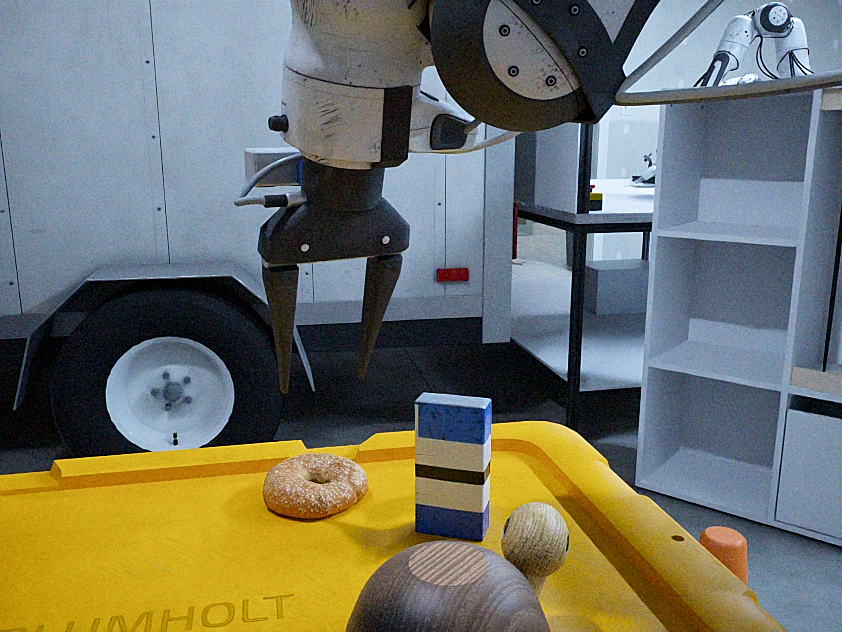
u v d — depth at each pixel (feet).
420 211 7.635
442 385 10.360
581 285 7.647
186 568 1.795
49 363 7.240
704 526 6.576
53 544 1.902
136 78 6.852
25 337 7.135
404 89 1.513
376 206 1.737
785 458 6.369
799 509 6.369
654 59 1.267
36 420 9.068
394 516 2.044
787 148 6.841
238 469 2.300
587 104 1.304
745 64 18.110
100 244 7.099
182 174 7.108
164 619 1.603
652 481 7.273
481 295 7.946
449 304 7.898
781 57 9.630
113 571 1.783
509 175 7.721
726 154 7.182
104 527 1.998
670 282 7.140
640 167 18.148
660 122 6.544
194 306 6.694
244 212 7.296
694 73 17.905
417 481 1.926
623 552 1.857
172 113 6.976
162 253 7.225
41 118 6.769
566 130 7.524
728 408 7.590
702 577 1.670
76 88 6.773
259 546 1.893
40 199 6.912
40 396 9.918
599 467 2.232
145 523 2.019
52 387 6.624
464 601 1.221
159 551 1.870
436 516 1.932
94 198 7.001
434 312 7.884
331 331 7.721
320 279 7.583
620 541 1.876
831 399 6.063
